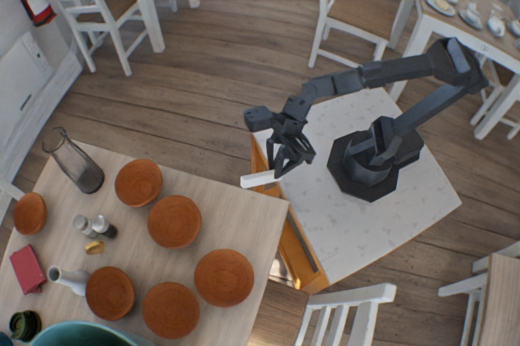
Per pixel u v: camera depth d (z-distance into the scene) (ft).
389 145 2.134
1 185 2.514
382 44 4.867
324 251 2.374
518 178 5.058
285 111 1.945
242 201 2.367
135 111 5.891
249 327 1.961
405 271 4.420
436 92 1.784
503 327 2.547
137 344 1.232
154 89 6.130
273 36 6.789
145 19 5.739
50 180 2.483
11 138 5.020
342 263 2.325
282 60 6.403
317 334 2.386
